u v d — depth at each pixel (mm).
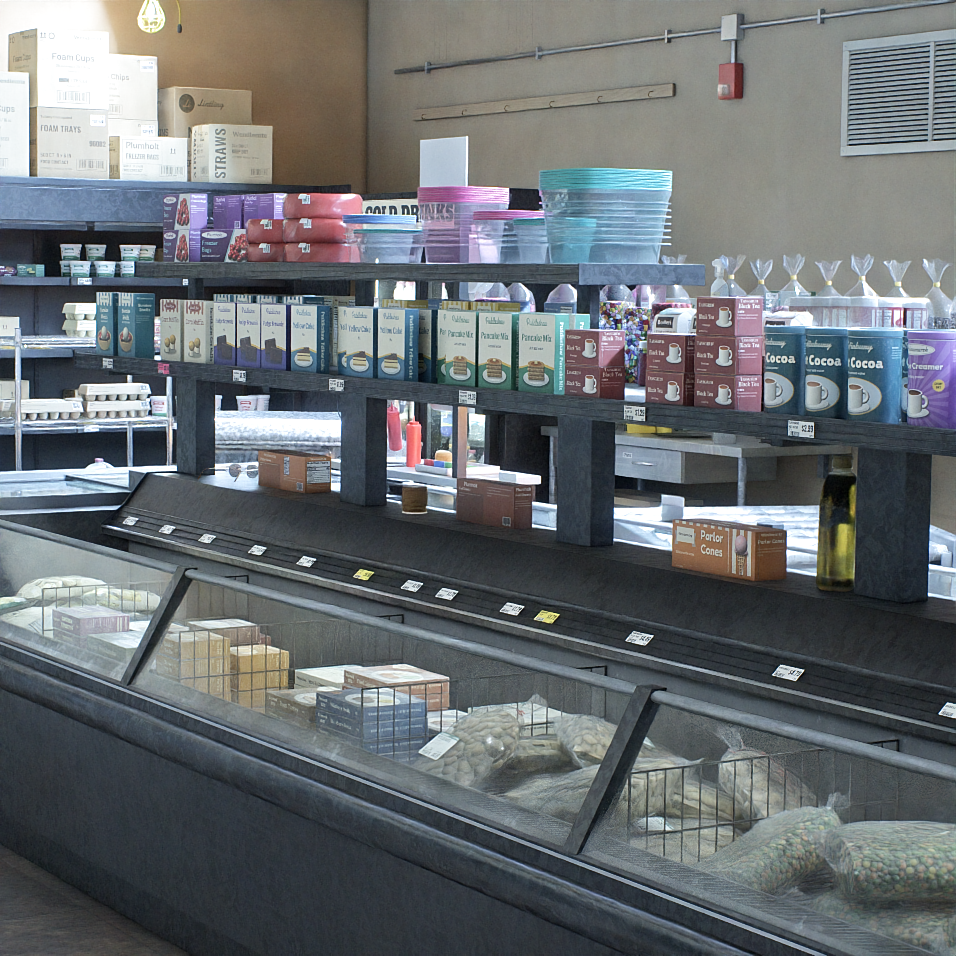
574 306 5936
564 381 5331
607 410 5085
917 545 4822
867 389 4416
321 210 6788
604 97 11583
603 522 5767
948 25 9571
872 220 10000
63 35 11615
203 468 7641
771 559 5158
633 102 11415
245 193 12152
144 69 12353
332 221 6798
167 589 5784
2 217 11478
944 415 4285
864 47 9978
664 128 11213
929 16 9662
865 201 10033
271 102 13294
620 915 3937
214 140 12125
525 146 12229
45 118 11602
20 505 7630
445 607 5828
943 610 4726
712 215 10925
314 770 4893
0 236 12272
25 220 11577
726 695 5043
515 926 4259
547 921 4147
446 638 4740
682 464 10195
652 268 5598
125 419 10039
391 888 4641
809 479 10410
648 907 3906
